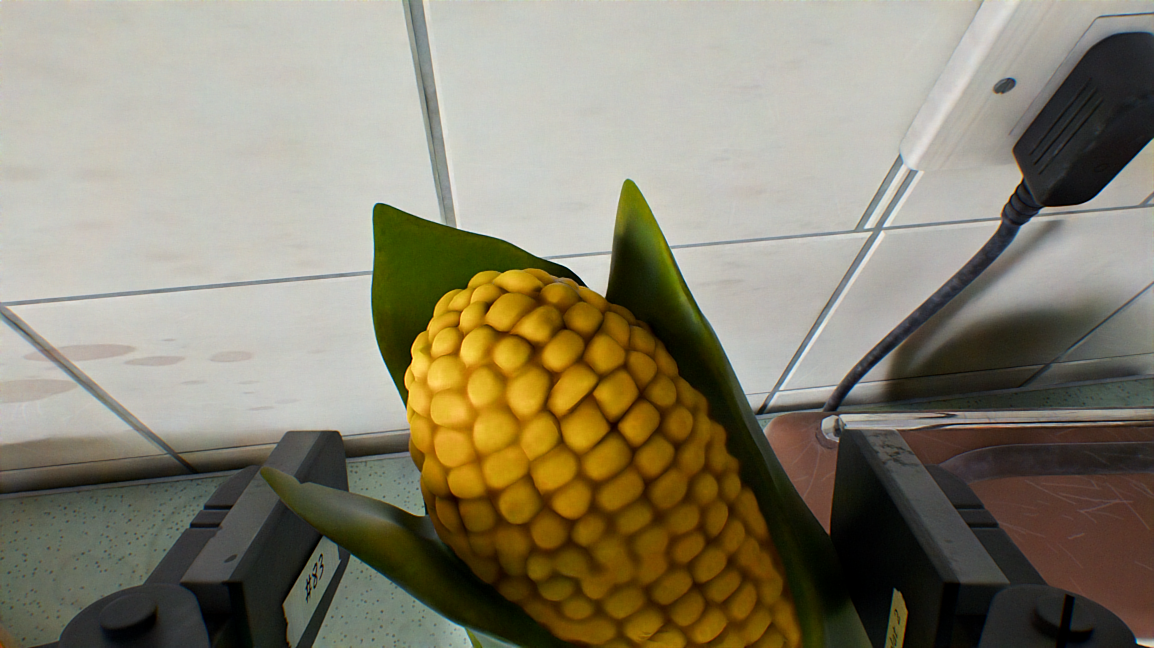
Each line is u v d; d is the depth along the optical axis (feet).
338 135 0.745
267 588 0.311
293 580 0.339
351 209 0.843
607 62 0.706
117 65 0.646
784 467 0.956
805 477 0.944
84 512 1.356
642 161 0.831
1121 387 1.523
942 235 1.035
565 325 0.332
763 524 0.349
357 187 0.813
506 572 0.329
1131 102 0.677
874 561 0.353
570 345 0.323
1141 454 0.848
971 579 0.285
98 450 1.309
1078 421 0.929
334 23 0.636
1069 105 0.735
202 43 0.637
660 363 0.346
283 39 0.643
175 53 0.643
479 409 0.320
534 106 0.743
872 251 1.051
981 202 0.979
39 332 0.979
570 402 0.317
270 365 1.125
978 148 0.830
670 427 0.332
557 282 0.356
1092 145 0.721
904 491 0.337
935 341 1.333
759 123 0.802
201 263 0.894
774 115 0.794
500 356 0.320
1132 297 1.284
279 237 0.870
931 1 0.690
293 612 0.335
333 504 0.343
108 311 0.957
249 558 0.301
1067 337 1.387
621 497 0.317
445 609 0.313
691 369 0.360
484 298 0.341
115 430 1.250
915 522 0.317
